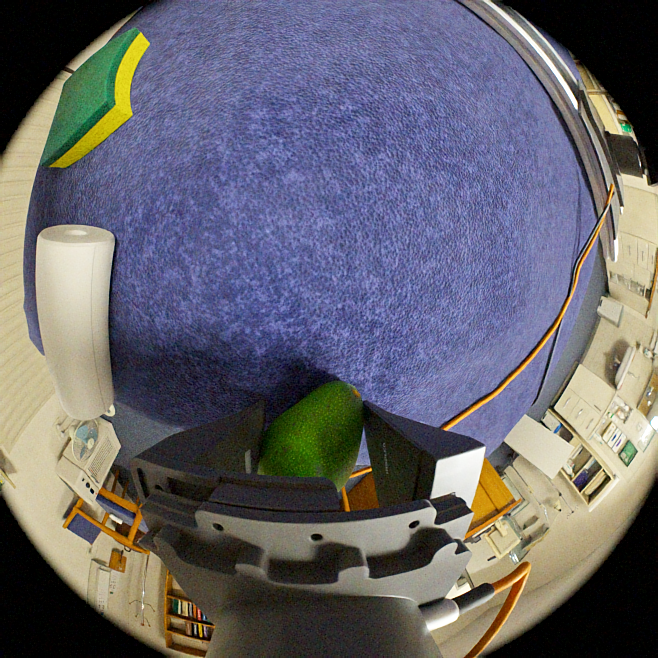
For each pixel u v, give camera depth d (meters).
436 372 0.143
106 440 0.774
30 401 0.274
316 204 0.093
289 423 0.104
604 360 1.236
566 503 0.882
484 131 0.081
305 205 0.093
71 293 0.051
